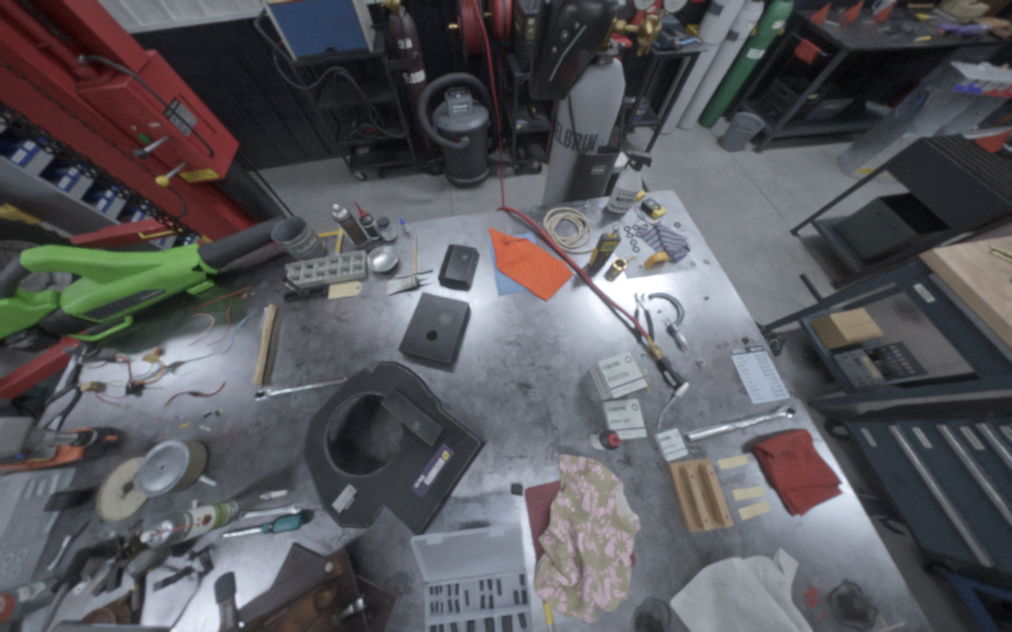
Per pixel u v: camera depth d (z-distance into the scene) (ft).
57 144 2.608
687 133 9.244
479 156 7.229
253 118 7.354
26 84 2.442
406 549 2.154
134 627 1.771
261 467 2.411
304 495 2.318
